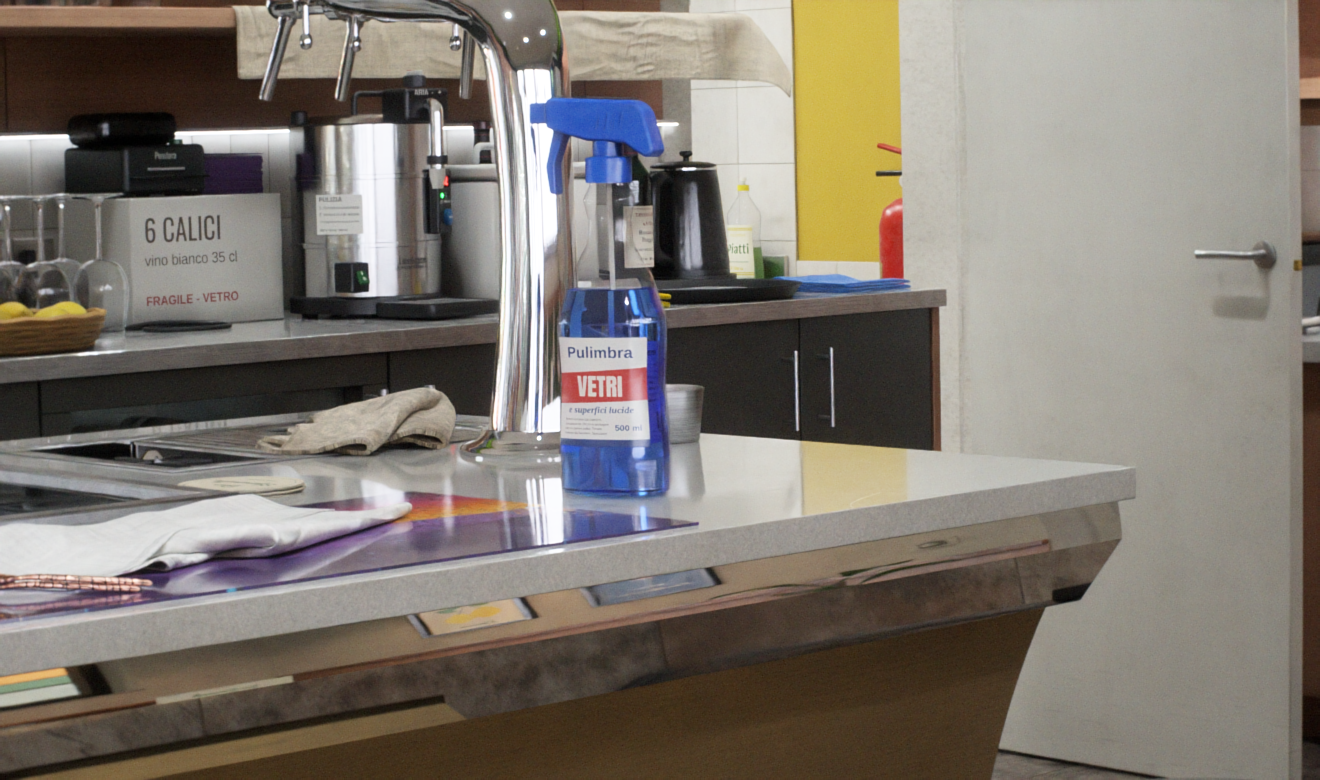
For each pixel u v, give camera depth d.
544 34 2.415
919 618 2.139
